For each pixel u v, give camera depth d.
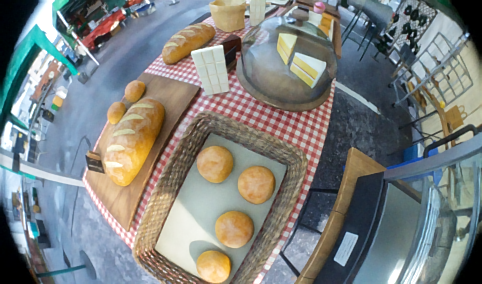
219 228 0.248
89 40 1.548
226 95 0.405
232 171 0.329
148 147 0.312
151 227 0.252
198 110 0.390
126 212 0.279
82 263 0.564
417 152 0.825
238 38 0.417
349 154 0.355
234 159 0.338
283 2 0.684
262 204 0.304
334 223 0.287
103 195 0.288
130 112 0.273
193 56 0.262
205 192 0.313
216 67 0.311
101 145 0.342
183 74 0.442
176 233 0.279
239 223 0.250
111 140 0.250
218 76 0.342
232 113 0.385
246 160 0.337
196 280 0.234
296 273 0.438
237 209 0.301
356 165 0.334
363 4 0.776
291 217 0.299
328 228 0.285
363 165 0.333
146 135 0.294
